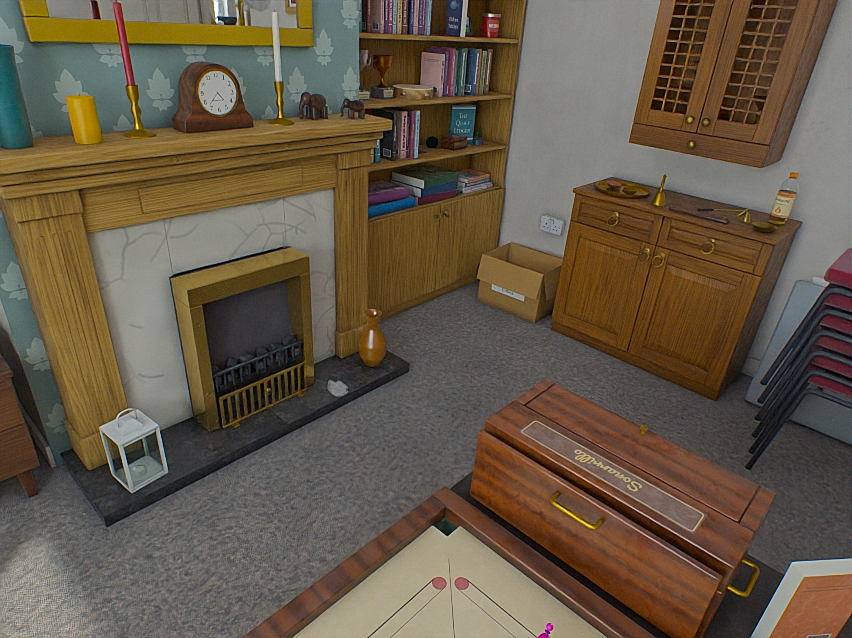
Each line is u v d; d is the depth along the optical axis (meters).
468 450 2.212
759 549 1.869
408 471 2.089
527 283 3.103
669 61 2.571
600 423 1.323
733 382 2.770
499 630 1.096
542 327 3.154
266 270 2.048
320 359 2.613
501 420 1.308
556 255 3.410
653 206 2.531
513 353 2.885
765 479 2.170
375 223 2.769
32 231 1.551
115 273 1.790
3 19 1.457
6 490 1.893
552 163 3.235
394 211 2.885
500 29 3.133
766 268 2.295
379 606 1.125
